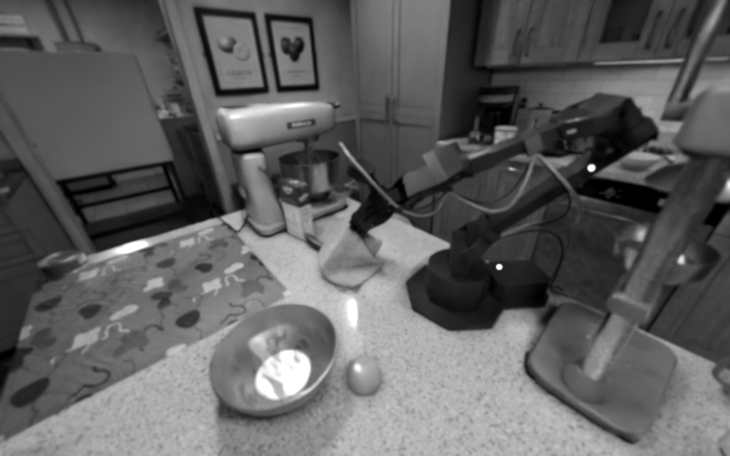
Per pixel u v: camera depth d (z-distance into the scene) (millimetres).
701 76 1421
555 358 460
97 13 3641
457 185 2017
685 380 446
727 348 1242
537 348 477
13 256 1446
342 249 680
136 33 3930
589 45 1460
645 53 1325
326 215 1009
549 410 413
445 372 470
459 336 533
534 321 559
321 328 512
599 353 375
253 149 842
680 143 255
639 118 372
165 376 480
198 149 2899
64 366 502
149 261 785
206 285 686
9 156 1690
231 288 673
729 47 1148
